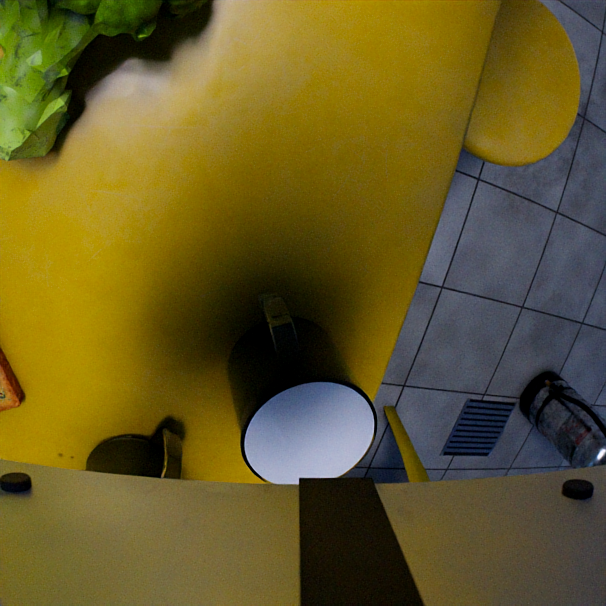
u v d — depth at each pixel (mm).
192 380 368
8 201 282
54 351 334
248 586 50
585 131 1138
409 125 317
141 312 337
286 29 273
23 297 312
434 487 81
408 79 302
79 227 302
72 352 338
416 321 1286
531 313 1363
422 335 1309
